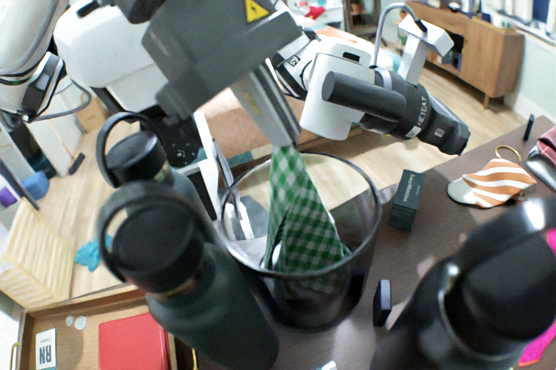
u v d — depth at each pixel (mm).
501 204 365
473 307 90
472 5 1537
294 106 1468
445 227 367
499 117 1824
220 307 164
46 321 357
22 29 159
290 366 285
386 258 358
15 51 173
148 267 128
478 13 1782
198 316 158
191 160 735
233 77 157
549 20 1022
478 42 1636
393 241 374
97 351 317
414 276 330
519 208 76
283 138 205
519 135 465
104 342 310
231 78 156
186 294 150
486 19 1498
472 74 1863
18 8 141
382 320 278
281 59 550
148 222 150
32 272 1108
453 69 2126
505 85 1697
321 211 274
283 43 175
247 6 160
